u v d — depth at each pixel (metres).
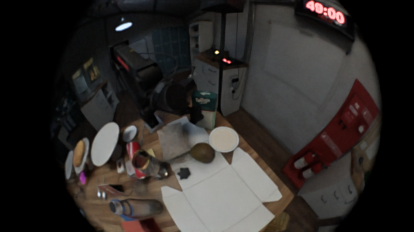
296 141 1.069
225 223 0.168
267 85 1.252
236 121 1.686
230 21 1.177
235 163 0.326
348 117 0.270
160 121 0.454
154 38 2.000
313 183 0.570
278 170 1.030
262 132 1.516
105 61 1.513
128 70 0.179
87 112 0.757
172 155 0.290
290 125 1.112
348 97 0.254
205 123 0.415
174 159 0.307
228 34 1.384
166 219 0.157
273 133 1.451
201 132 0.427
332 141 0.480
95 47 0.850
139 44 2.102
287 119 1.135
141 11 1.248
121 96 2.319
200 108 0.293
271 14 0.621
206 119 0.396
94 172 0.157
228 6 0.323
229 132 0.405
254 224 0.149
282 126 1.247
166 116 0.492
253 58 1.246
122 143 0.340
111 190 0.131
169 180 0.269
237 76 1.227
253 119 1.726
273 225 0.432
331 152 0.484
